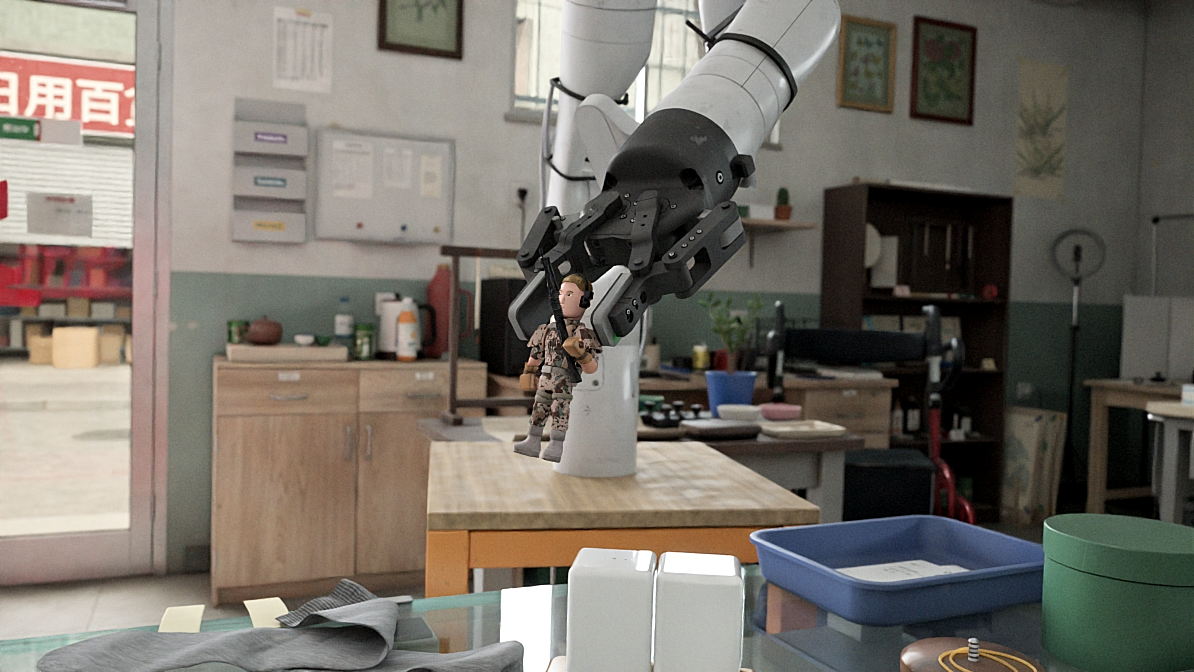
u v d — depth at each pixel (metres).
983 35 4.750
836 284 4.301
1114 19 5.121
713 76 0.598
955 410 4.688
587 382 0.982
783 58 0.628
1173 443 2.309
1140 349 4.627
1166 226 5.099
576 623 0.472
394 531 3.206
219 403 2.966
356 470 3.285
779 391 2.996
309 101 3.462
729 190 0.567
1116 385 4.324
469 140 3.710
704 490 0.931
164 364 3.304
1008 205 4.489
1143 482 5.020
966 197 4.431
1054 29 4.945
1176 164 5.050
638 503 0.862
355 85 3.525
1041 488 4.525
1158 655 0.535
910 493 2.624
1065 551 0.569
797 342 3.113
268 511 3.039
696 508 0.847
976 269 4.671
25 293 1.985
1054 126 4.972
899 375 4.610
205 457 3.370
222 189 3.356
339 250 3.528
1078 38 5.018
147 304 3.276
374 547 3.181
